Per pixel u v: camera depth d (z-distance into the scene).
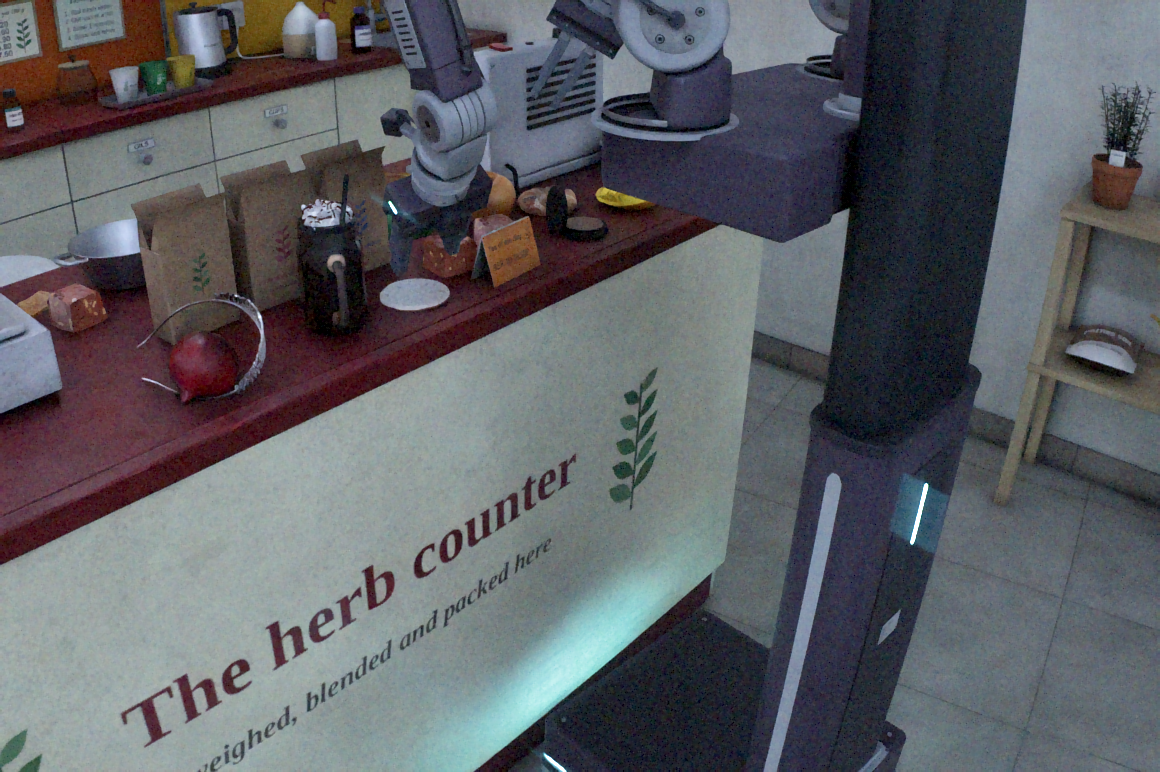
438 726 1.445
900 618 1.157
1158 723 1.597
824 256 2.759
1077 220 1.924
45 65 2.684
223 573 1.052
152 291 1.162
